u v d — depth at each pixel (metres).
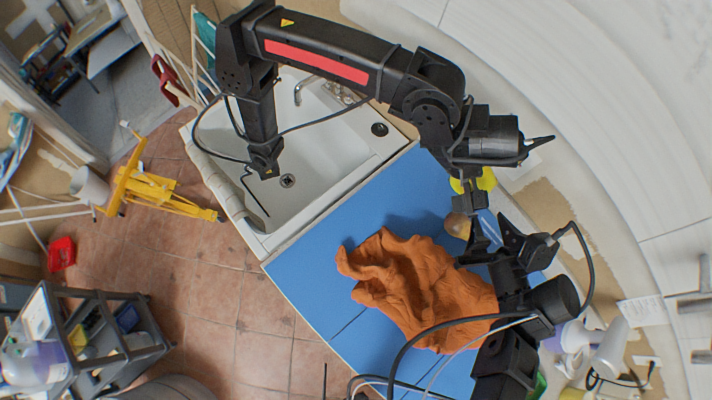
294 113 1.018
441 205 0.643
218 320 1.219
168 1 0.935
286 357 1.204
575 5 0.073
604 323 0.478
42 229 0.989
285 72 0.824
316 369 1.201
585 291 0.510
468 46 0.141
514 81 0.133
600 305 0.475
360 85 0.230
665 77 0.052
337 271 0.551
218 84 1.615
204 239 1.378
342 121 0.767
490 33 0.122
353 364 0.478
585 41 0.078
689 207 0.062
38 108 0.617
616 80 0.076
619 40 0.065
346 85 0.237
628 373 0.412
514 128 0.215
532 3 0.088
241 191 0.818
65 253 1.090
